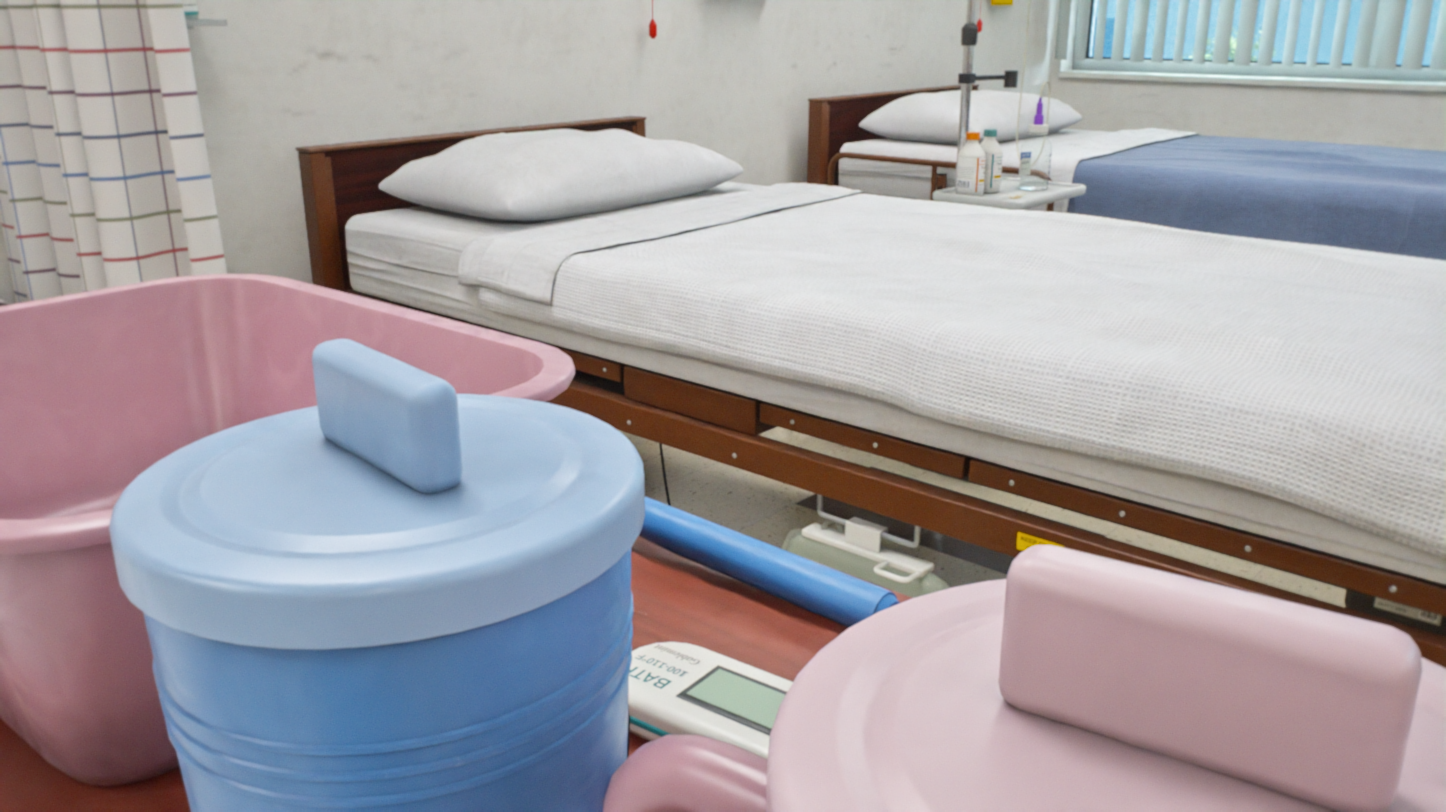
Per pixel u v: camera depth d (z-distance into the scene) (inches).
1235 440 47.74
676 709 17.00
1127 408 50.62
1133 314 59.53
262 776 8.84
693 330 66.65
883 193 135.06
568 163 87.99
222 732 8.81
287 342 26.60
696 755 8.05
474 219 89.03
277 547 8.61
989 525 57.12
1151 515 52.03
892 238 77.72
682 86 125.91
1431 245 99.17
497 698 8.90
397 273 86.73
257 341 27.33
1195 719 5.87
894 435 60.31
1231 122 171.56
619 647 10.05
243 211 92.21
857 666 6.99
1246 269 69.55
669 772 8.07
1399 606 55.04
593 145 91.67
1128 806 5.69
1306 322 58.09
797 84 140.43
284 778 8.79
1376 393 47.55
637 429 72.60
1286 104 166.11
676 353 69.22
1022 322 58.15
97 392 25.80
